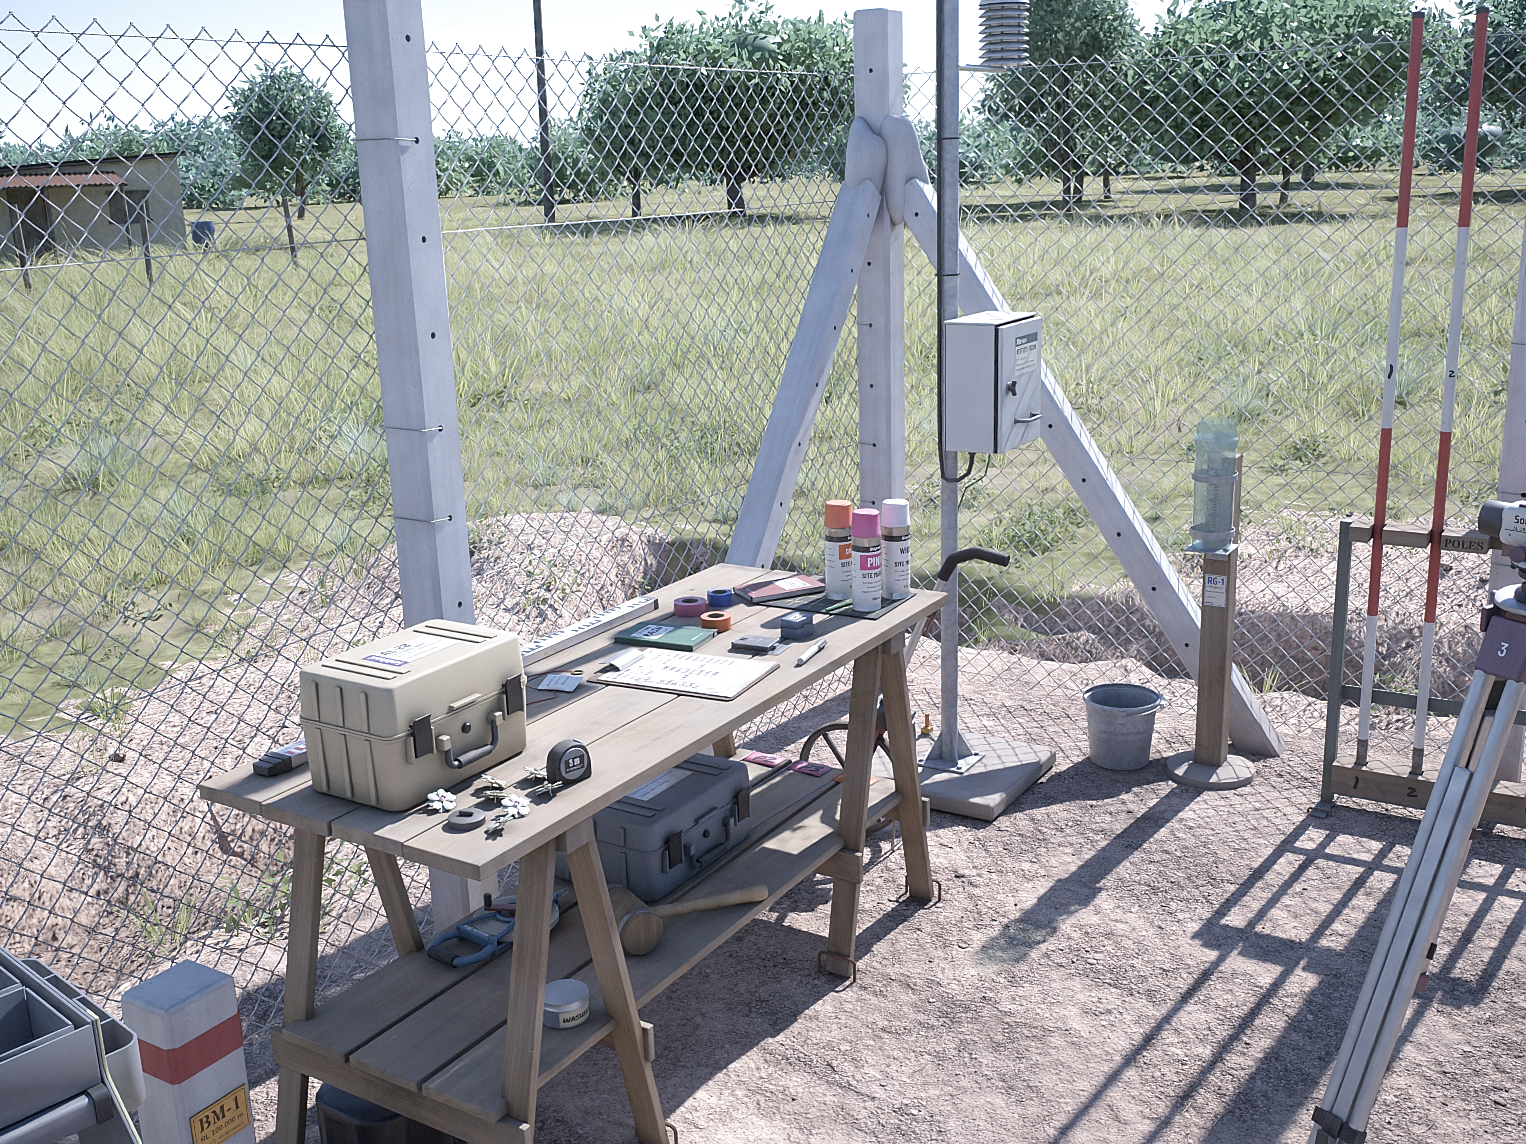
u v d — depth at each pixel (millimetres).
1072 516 7560
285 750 2622
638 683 2959
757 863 3254
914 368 12838
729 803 3270
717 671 3013
